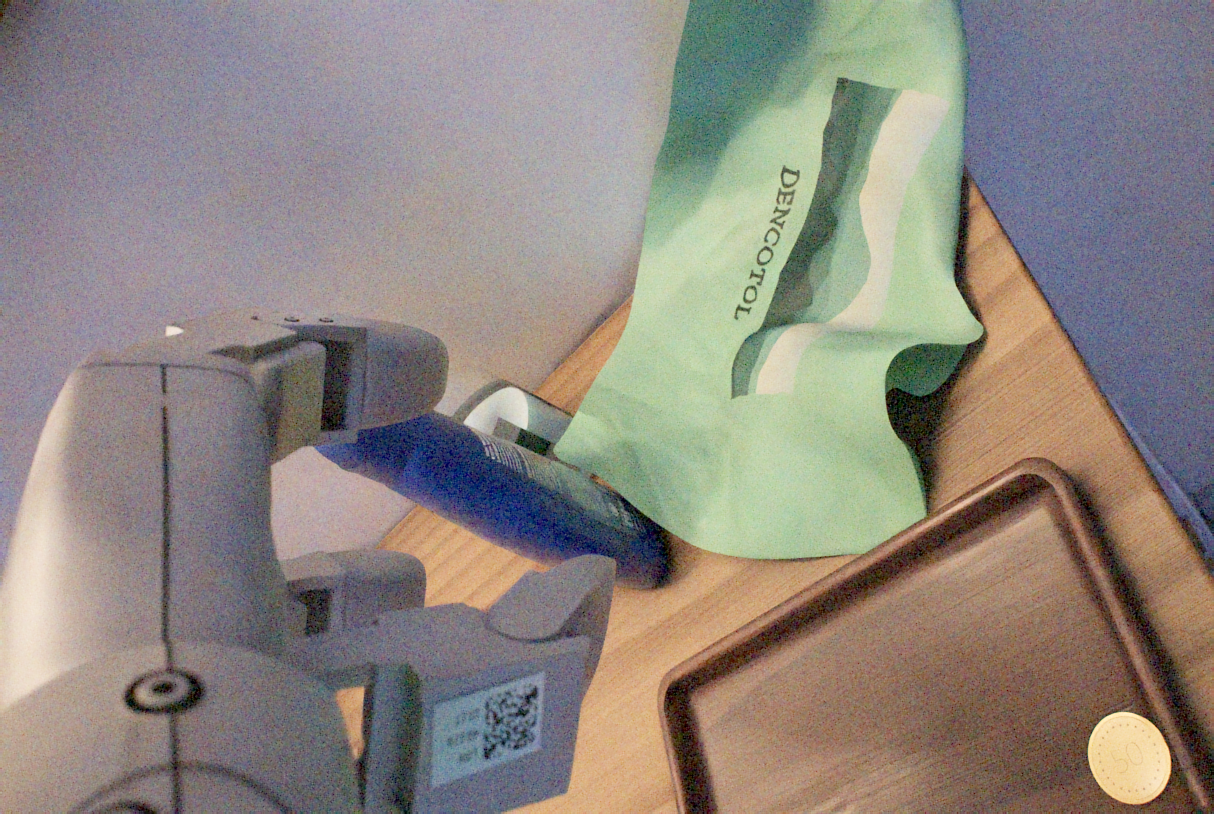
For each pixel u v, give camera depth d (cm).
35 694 10.8
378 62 39.3
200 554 13.5
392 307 49.2
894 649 36.4
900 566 36.6
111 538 13.2
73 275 42.7
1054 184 56.4
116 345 46.2
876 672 36.7
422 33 38.9
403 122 41.6
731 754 40.1
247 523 14.4
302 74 38.7
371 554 26.5
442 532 58.8
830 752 37.1
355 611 25.2
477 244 47.7
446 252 47.6
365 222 44.9
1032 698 32.6
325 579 24.6
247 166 41.1
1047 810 31.4
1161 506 31.9
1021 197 56.5
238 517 14.3
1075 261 62.6
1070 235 60.5
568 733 17.3
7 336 44.1
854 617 37.9
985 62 48.1
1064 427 34.8
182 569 13.2
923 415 38.7
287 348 21.4
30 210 39.8
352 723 60.0
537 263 49.8
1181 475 93.3
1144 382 77.4
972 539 35.3
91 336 45.4
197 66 37.3
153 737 9.8
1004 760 32.7
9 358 45.0
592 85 42.8
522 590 18.7
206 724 10.1
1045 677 32.5
